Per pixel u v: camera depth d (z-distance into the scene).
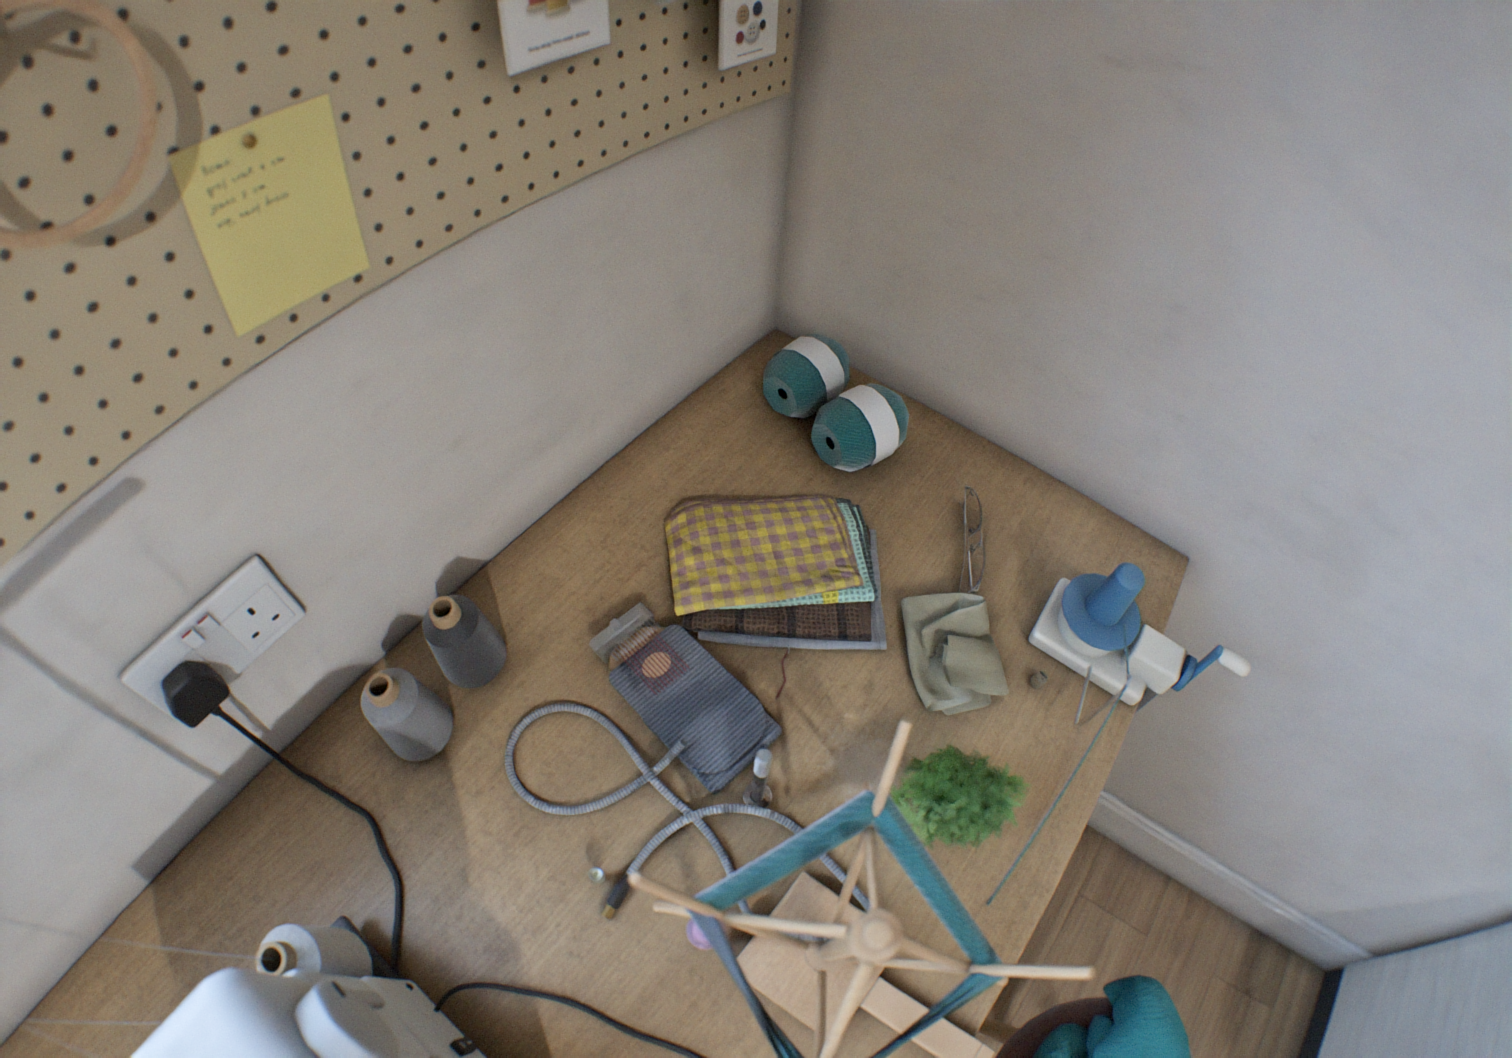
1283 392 0.581
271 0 0.254
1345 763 0.779
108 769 0.390
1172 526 0.767
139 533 0.357
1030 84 0.556
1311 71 0.395
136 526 0.353
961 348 0.810
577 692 0.630
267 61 0.273
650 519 0.759
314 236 0.357
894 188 0.723
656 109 0.538
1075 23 0.493
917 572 0.738
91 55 0.194
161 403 0.320
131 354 0.291
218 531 0.414
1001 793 0.550
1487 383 0.429
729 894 0.374
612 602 0.692
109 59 0.203
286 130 0.305
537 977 0.472
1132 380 0.689
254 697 0.507
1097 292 0.653
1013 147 0.609
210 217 0.294
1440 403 0.472
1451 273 0.407
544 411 0.671
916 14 0.572
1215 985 1.068
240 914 0.460
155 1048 0.205
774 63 0.624
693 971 0.487
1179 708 0.943
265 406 0.406
